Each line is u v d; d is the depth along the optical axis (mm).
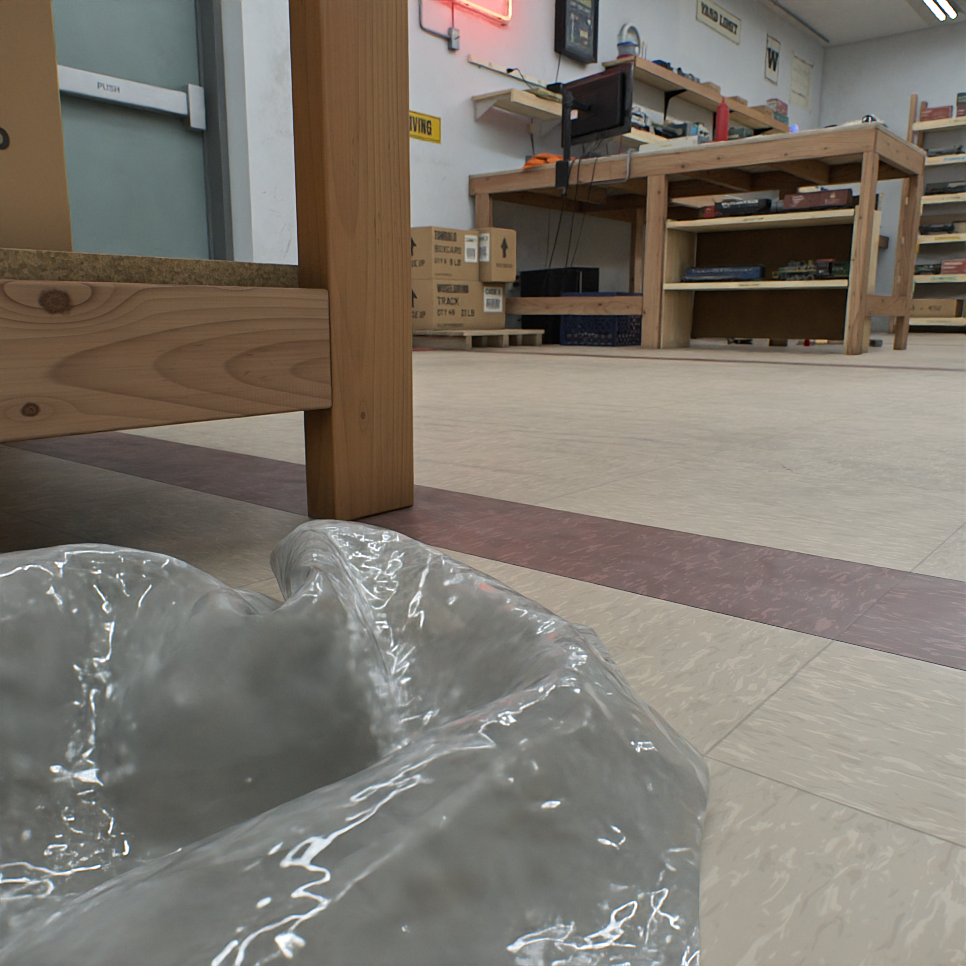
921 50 7876
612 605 487
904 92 8014
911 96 7590
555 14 5054
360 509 687
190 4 3577
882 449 1057
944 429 1244
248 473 884
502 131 4829
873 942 226
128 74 3414
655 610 479
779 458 988
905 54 7963
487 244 4255
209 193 3733
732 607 484
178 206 3650
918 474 891
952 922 234
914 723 347
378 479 699
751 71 7201
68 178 3287
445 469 911
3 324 464
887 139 3489
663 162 3930
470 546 610
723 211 3835
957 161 7444
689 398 1690
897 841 270
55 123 628
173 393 547
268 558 578
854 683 385
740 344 4771
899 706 363
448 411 1451
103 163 3383
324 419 661
